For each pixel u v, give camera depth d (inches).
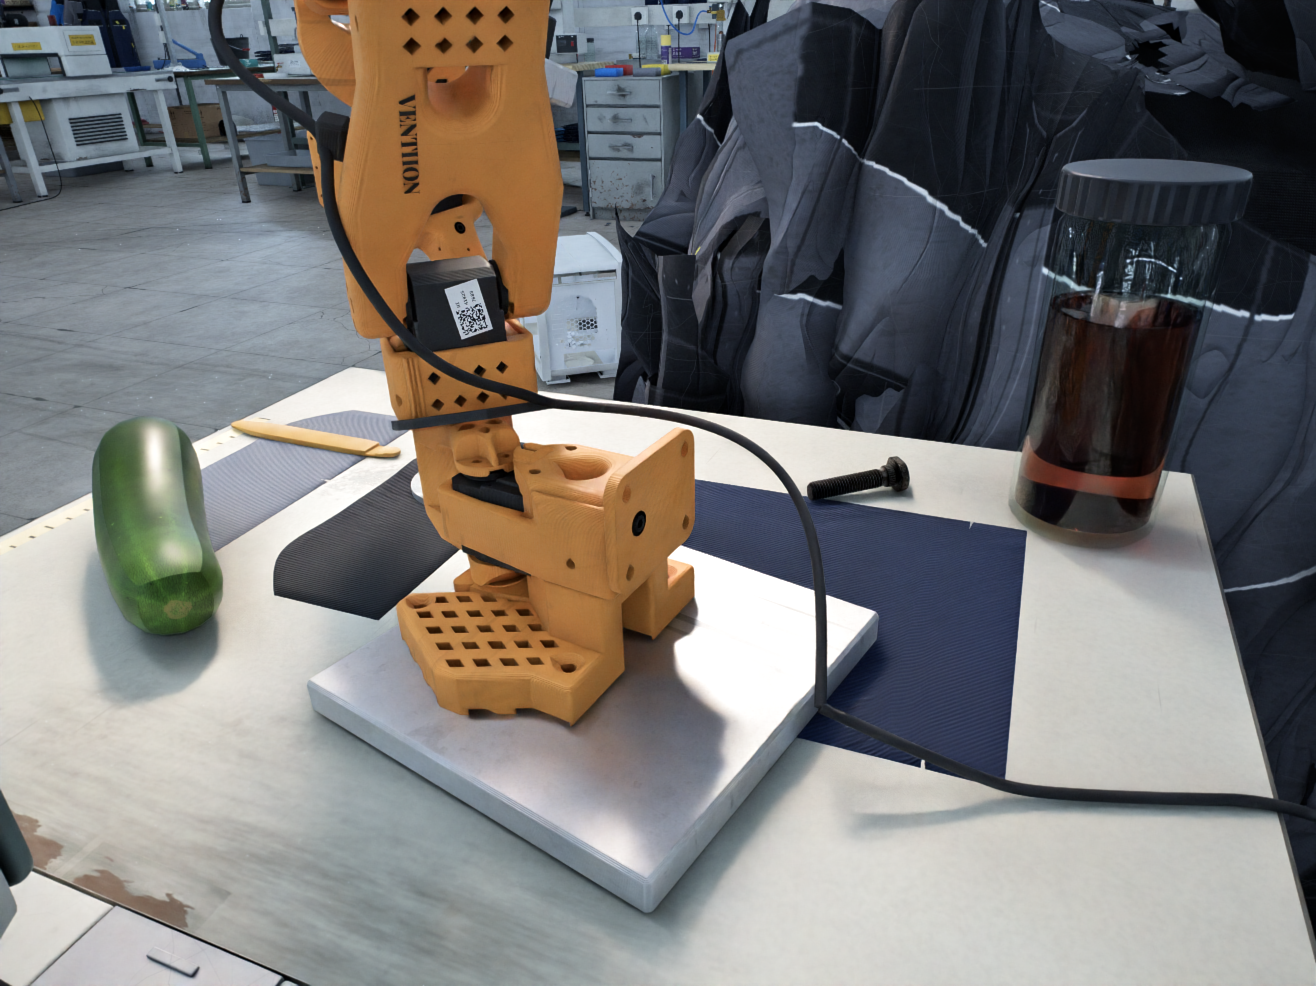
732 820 10.93
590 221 201.88
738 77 23.59
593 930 9.65
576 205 220.73
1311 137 28.84
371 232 10.87
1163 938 9.40
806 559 16.17
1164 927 9.51
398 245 11.17
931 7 21.42
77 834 10.99
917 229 22.33
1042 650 13.72
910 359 23.35
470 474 12.39
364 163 10.09
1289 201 23.79
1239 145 27.65
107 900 10.18
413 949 9.50
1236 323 22.55
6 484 88.33
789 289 24.56
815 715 12.52
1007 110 23.25
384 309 11.11
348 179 10.30
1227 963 9.13
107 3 380.27
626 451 20.55
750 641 13.13
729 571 14.83
